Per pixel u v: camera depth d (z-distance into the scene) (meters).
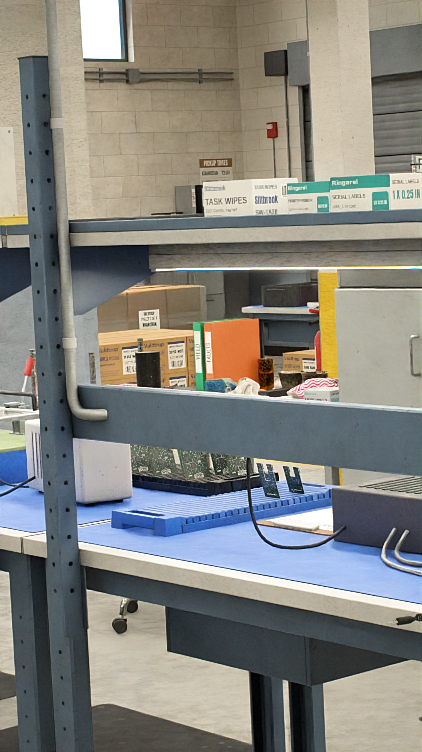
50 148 3.456
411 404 6.388
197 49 18.401
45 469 3.516
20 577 3.757
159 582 3.417
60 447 3.496
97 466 3.997
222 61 18.607
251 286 18.914
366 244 3.086
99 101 17.681
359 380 6.572
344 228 2.902
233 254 3.347
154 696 5.977
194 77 18.391
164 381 13.346
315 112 8.664
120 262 3.593
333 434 2.966
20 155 10.234
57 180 3.437
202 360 7.759
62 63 10.385
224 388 7.335
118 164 17.851
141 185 18.033
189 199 18.116
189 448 3.251
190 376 13.494
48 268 3.463
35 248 3.472
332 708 5.735
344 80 8.537
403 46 16.709
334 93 8.556
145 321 15.469
